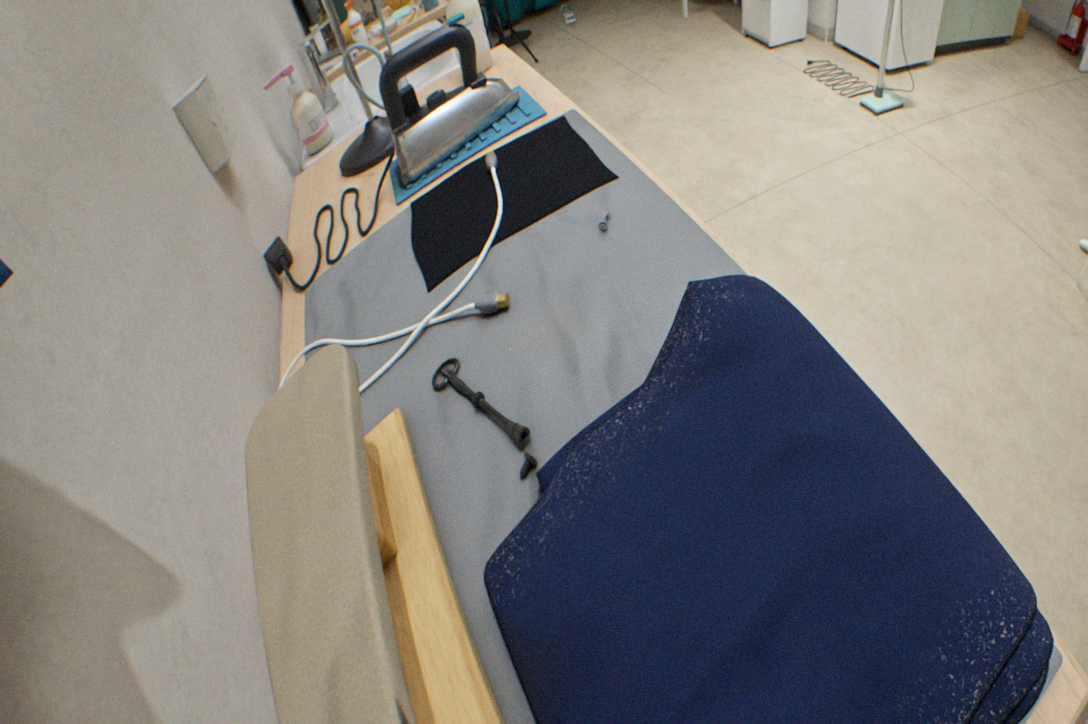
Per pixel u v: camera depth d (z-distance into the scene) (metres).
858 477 0.269
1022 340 1.605
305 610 0.191
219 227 0.353
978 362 1.548
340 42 0.473
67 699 0.097
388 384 0.374
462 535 0.315
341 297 0.432
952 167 2.083
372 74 0.950
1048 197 2.053
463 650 0.271
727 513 0.273
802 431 0.282
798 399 0.288
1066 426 1.454
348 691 0.177
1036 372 1.544
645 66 2.536
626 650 0.239
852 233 1.806
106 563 0.139
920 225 1.853
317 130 0.648
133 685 0.137
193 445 0.246
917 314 1.629
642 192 0.476
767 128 2.158
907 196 1.941
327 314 0.422
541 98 0.624
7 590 0.081
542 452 0.343
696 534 0.268
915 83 2.511
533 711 0.251
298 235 0.526
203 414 0.268
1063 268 1.809
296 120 0.607
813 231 1.803
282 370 0.407
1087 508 1.329
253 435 0.237
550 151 0.523
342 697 0.176
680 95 2.330
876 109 2.239
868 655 0.249
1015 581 0.254
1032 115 2.490
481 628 0.289
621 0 3.249
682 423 0.288
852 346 1.554
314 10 1.042
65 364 0.131
